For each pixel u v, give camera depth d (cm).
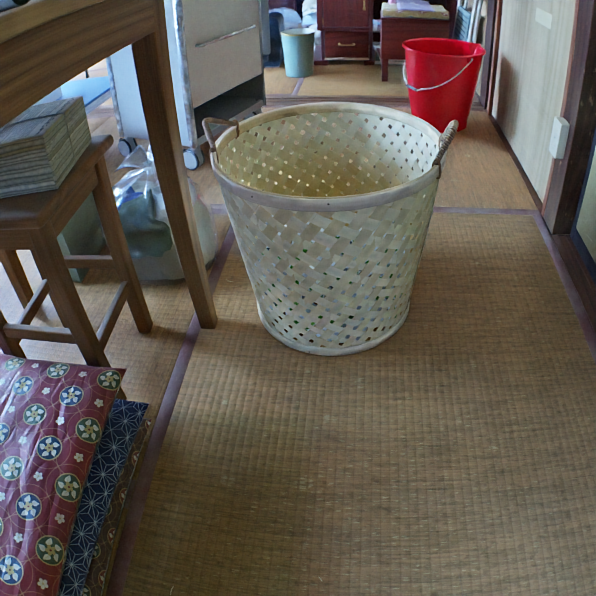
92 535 50.6
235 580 56.0
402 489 70.1
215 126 159.2
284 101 213.4
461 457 74.8
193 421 79.2
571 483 68.9
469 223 132.1
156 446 73.9
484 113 203.7
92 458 56.6
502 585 55.5
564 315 102.4
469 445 76.7
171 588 53.2
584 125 109.7
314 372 90.0
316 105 101.9
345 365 91.6
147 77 66.6
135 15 55.2
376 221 73.9
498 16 177.0
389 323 94.9
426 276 113.6
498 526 63.8
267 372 89.6
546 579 55.4
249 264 86.8
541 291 109.1
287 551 60.7
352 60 274.5
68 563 45.2
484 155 168.3
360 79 240.9
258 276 86.3
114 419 66.2
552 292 108.8
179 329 97.8
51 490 48.3
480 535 62.7
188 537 60.9
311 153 107.1
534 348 94.7
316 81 238.0
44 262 59.8
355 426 80.2
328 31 253.0
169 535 60.7
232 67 157.5
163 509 64.3
